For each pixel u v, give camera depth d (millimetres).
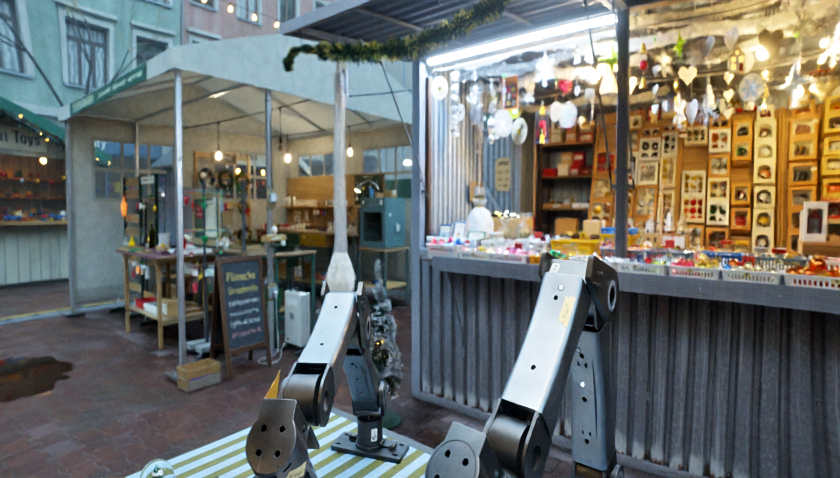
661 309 2537
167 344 5034
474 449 454
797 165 3857
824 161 3772
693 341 2454
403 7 2412
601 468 720
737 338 2317
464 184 4241
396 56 2156
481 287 3250
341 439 1150
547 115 3771
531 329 615
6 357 4578
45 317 6131
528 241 3093
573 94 5027
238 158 8251
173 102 7439
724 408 2352
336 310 790
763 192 3990
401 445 1129
